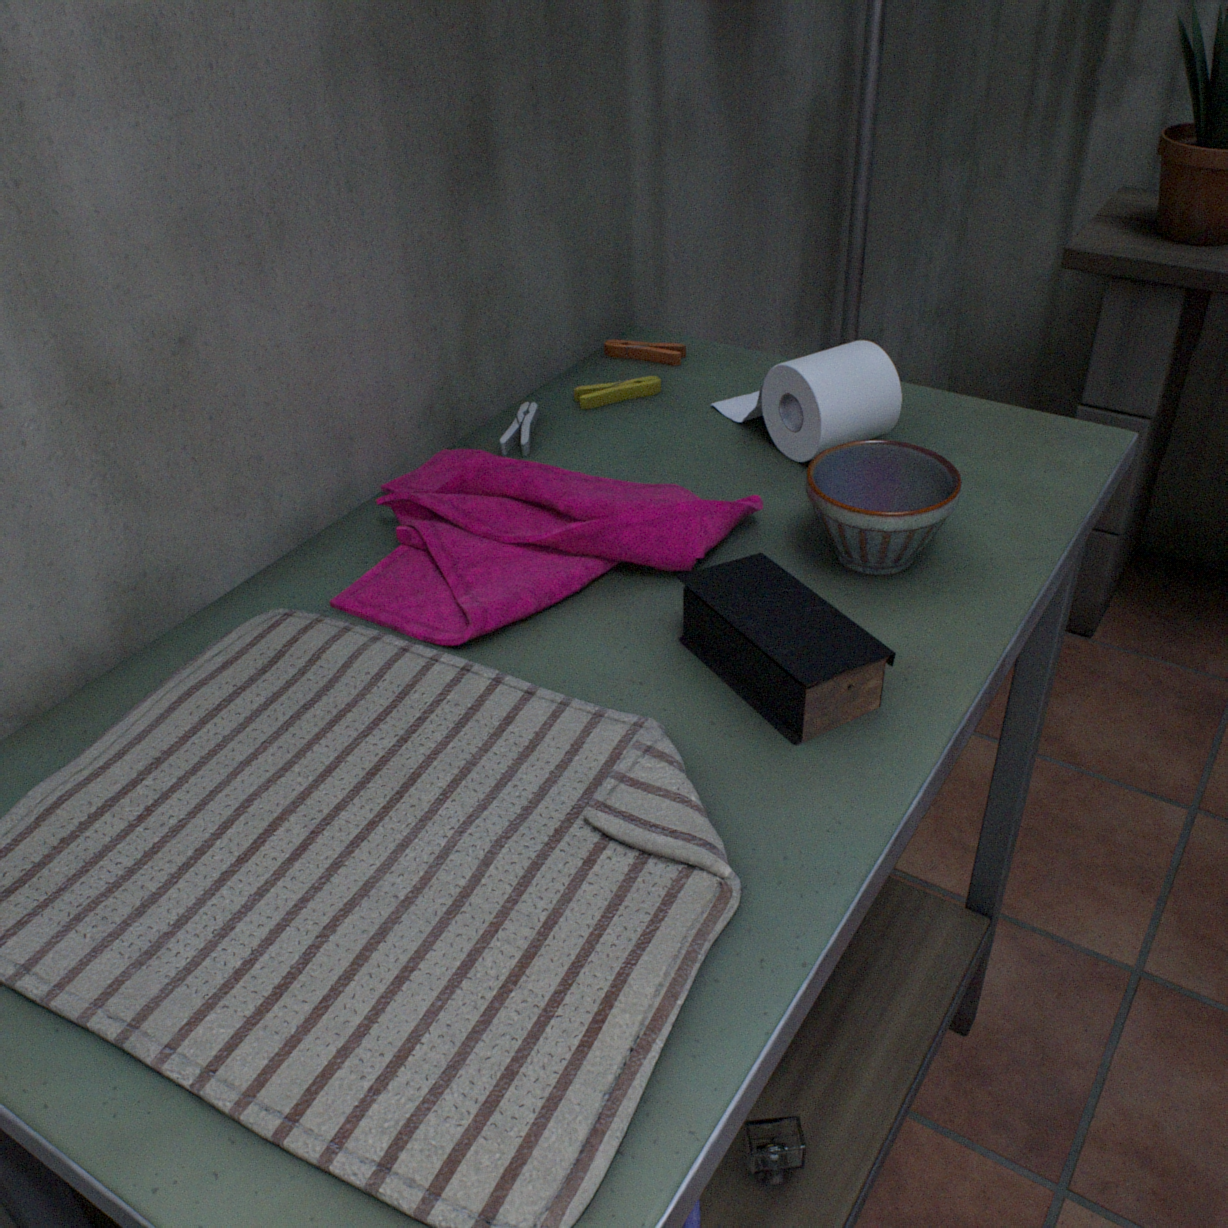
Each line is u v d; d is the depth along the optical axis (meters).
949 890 1.463
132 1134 0.464
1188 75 1.492
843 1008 1.100
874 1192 1.162
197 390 0.718
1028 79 1.770
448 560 0.760
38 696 0.687
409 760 0.624
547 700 0.656
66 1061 0.491
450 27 0.808
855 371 0.846
